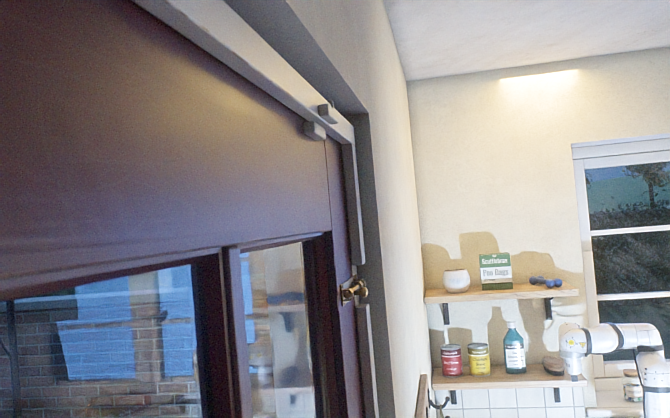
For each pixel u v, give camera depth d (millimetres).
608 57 1979
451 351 1935
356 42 748
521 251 2033
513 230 2039
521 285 1980
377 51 1044
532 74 2030
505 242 2044
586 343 1658
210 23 302
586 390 1984
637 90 1960
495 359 2047
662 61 1944
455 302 2078
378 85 1002
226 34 324
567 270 2000
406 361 1055
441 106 2095
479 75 2068
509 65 2014
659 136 2021
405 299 1163
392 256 970
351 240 765
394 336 885
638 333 1649
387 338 807
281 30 444
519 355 1915
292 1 405
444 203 2089
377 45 1056
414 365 1244
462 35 1626
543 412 2004
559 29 1647
